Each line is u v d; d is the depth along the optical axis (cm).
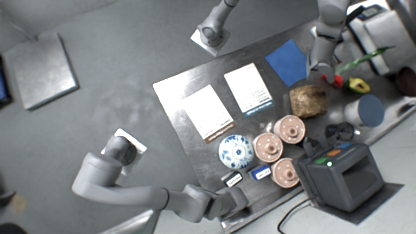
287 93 94.0
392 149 73.3
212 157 85.4
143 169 166.1
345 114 95.1
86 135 164.2
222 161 78.3
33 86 156.5
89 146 163.3
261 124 89.1
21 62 157.7
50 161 157.3
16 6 131.9
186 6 192.5
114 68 175.3
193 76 89.6
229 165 77.4
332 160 55.6
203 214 51.9
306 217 62.3
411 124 83.4
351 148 56.5
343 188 51.8
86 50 174.4
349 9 107.0
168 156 170.1
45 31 172.0
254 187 85.7
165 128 173.2
